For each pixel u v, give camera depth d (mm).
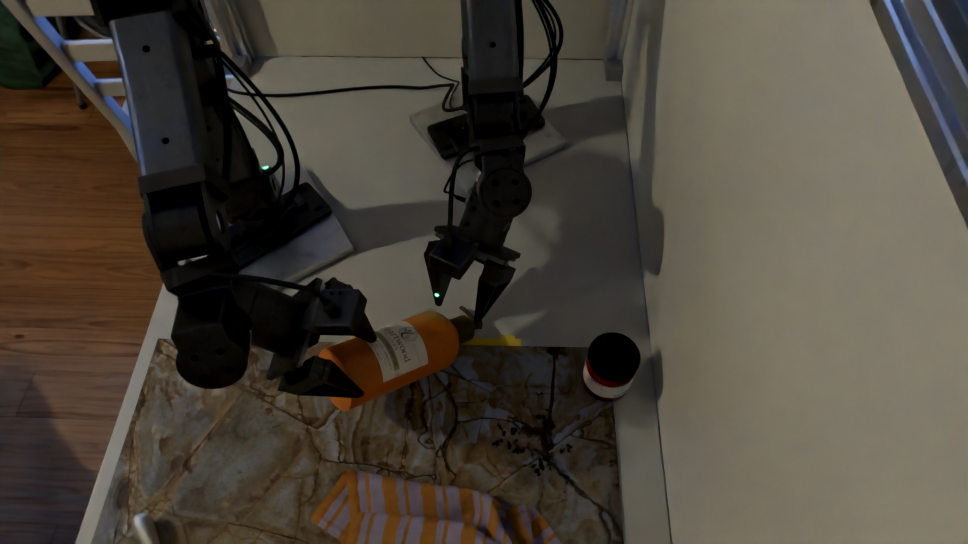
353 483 813
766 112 524
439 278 859
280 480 831
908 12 299
